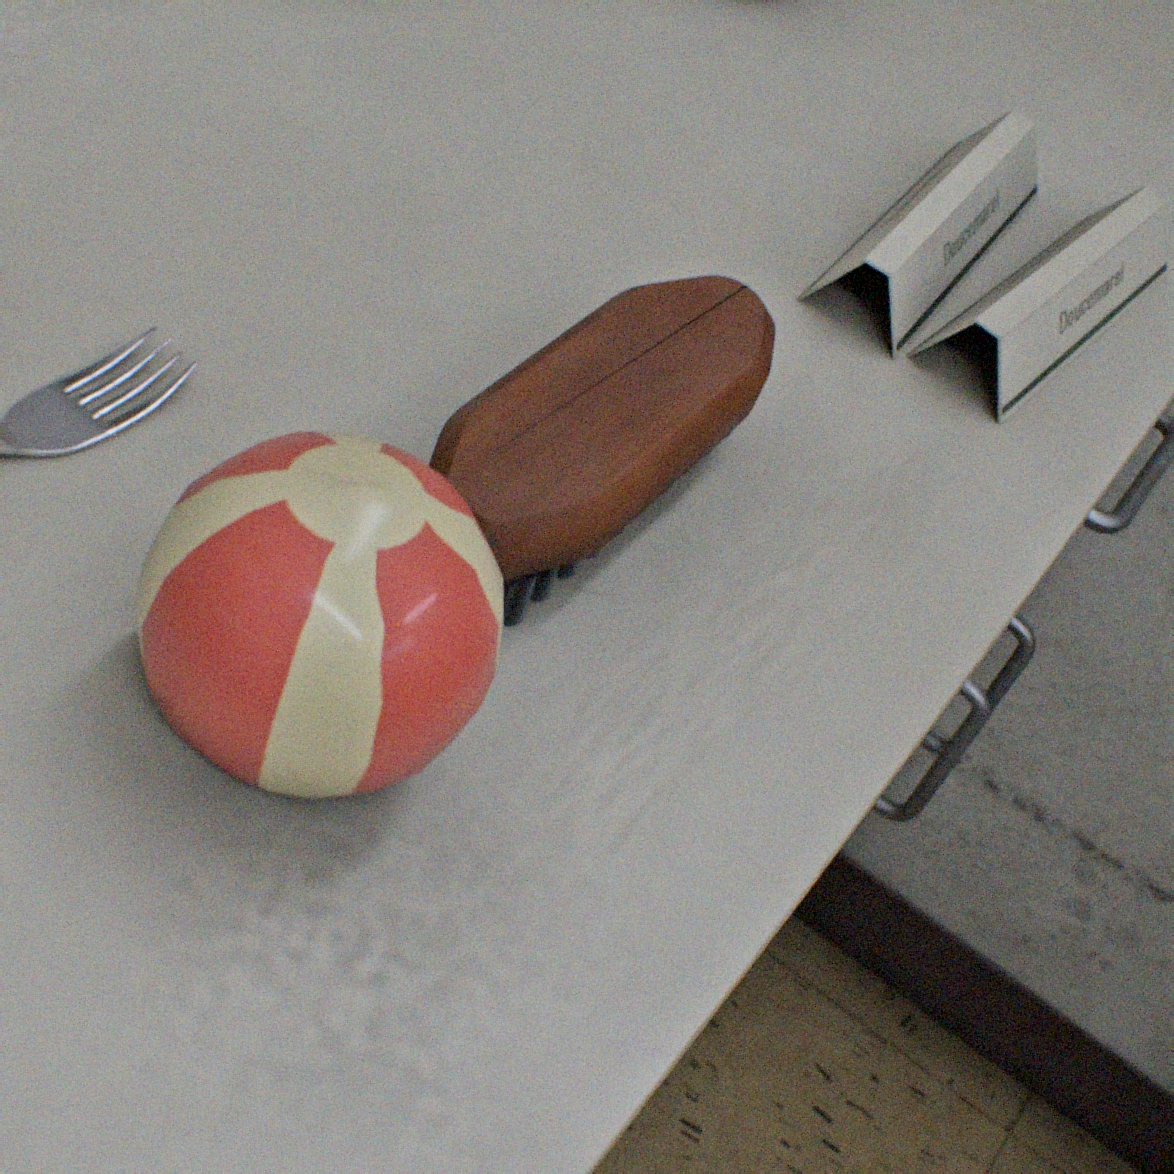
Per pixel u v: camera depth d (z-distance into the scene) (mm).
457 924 450
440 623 413
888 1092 1512
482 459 502
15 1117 383
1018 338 658
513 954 449
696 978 460
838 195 740
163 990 415
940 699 555
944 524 614
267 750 413
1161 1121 1484
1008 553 613
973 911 1494
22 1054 394
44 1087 390
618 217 682
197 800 453
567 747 499
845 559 586
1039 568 613
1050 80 877
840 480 613
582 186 689
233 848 446
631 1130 1420
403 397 578
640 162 713
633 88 751
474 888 459
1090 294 707
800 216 720
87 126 627
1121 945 1422
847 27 849
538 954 451
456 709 427
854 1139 1471
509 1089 423
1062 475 653
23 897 420
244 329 578
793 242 706
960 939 1517
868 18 863
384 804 469
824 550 586
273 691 404
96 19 674
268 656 402
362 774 424
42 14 667
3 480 505
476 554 428
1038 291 675
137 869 434
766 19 830
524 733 498
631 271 660
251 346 573
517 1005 440
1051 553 620
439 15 747
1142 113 884
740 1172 1421
